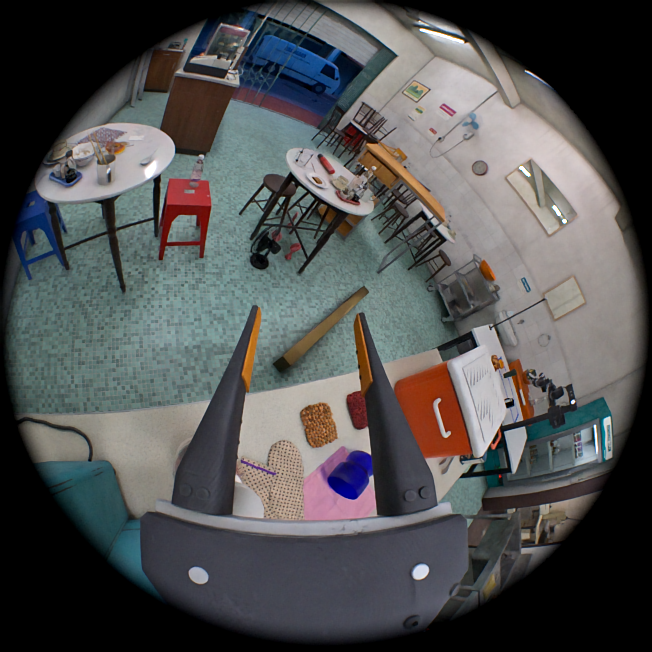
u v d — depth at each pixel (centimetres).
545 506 150.4
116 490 21.2
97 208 111.0
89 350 86.3
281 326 166.0
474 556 86.8
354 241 270.0
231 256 166.5
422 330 270.7
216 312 142.6
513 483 190.7
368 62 288.4
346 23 190.9
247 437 42.6
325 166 149.4
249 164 230.0
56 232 63.2
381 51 251.9
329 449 51.0
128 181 61.8
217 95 135.1
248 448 41.7
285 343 161.9
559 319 206.0
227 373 9.1
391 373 73.7
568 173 157.5
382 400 9.1
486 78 192.5
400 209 292.9
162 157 75.6
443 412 56.4
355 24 188.2
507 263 261.8
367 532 5.8
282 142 302.0
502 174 241.6
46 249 77.9
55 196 39.5
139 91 159.4
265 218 165.2
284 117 371.1
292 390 52.9
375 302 239.7
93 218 107.4
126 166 62.9
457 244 322.0
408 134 357.3
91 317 92.4
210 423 7.4
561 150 153.1
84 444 23.3
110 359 92.9
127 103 158.7
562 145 148.4
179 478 5.7
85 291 93.7
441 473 67.2
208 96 132.3
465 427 51.5
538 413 223.1
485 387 59.8
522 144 200.2
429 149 330.3
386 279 272.2
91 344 88.1
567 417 172.7
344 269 234.6
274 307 169.4
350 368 184.3
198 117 148.8
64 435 21.1
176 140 161.0
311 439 49.2
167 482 30.0
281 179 168.6
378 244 301.3
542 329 226.2
